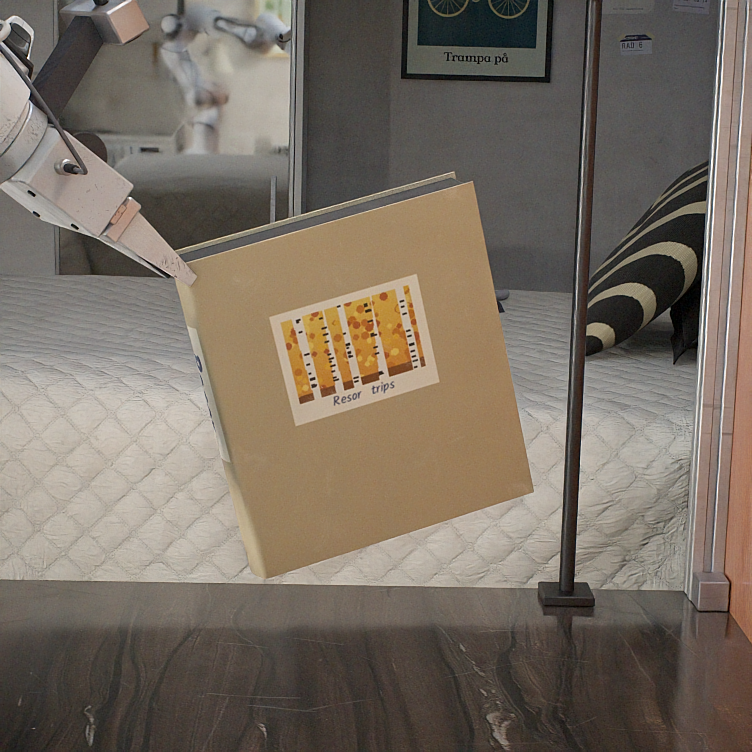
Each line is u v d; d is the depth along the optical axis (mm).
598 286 2894
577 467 2120
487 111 5168
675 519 2474
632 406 2514
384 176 5198
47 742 1689
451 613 2093
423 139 5180
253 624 2036
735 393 2118
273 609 2090
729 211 2085
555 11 5118
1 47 1194
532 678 1890
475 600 2143
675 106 5174
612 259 2947
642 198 5222
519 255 5247
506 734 1737
